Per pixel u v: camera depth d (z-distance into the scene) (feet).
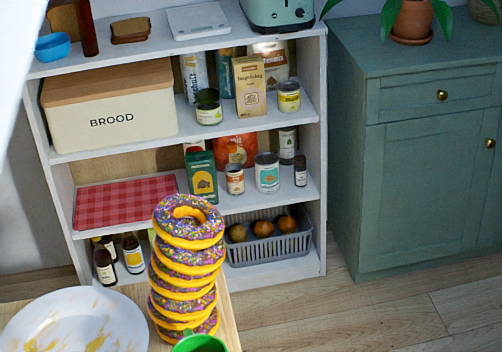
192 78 5.890
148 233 6.866
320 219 6.504
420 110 5.589
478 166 6.113
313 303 6.670
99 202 6.403
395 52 5.484
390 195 6.142
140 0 5.731
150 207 6.283
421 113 5.610
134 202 6.365
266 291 6.860
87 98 5.284
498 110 5.754
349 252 6.883
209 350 2.960
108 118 5.450
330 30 6.001
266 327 6.447
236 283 6.813
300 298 6.742
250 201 6.324
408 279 6.840
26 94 5.085
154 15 5.692
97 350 3.225
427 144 5.862
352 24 6.035
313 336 6.306
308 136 6.425
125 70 5.602
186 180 6.682
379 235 6.430
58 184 5.838
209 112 5.676
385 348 6.104
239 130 5.735
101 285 6.770
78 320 3.403
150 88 5.346
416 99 5.543
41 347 3.252
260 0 4.937
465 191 6.312
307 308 6.619
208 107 5.819
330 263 7.139
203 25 5.252
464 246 6.756
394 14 4.926
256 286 6.896
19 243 7.076
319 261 6.862
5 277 7.260
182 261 2.858
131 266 6.779
